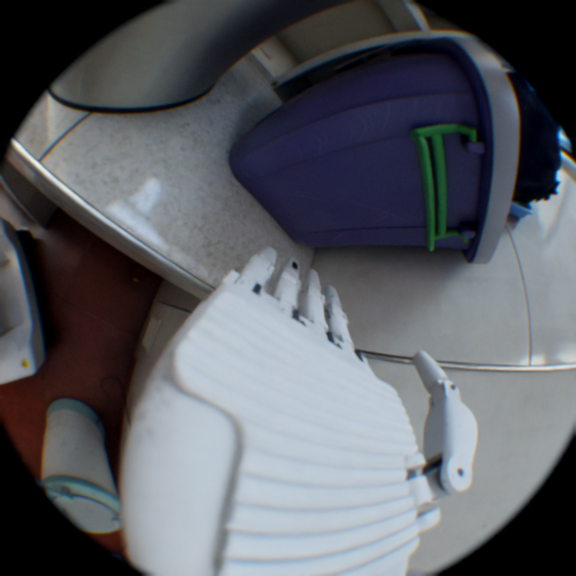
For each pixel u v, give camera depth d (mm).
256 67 189
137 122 98
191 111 140
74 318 516
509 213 158
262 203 238
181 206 160
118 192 107
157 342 616
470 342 157
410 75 53
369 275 278
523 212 126
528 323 109
